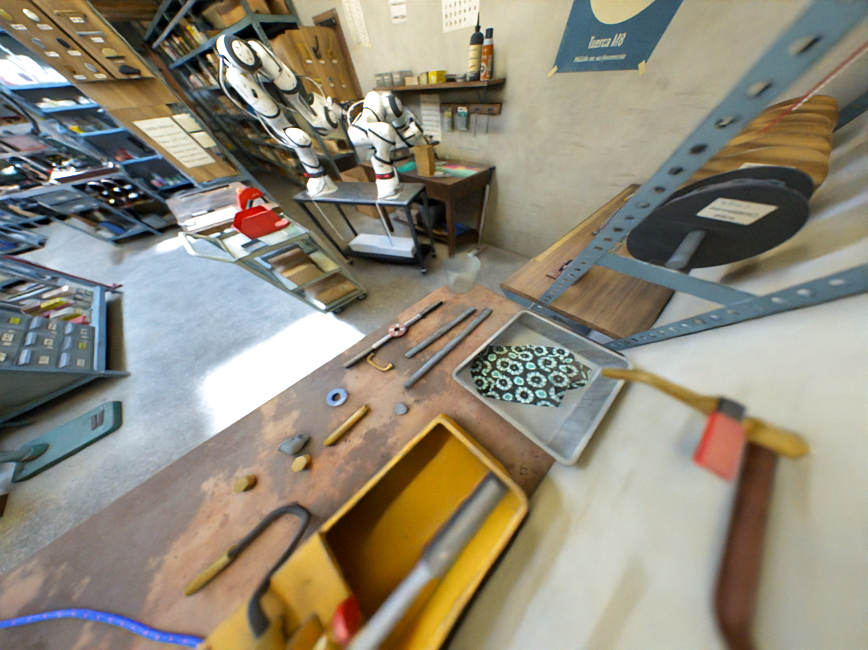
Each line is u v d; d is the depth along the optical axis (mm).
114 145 3603
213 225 1103
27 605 319
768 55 160
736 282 408
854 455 145
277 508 371
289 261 1283
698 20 661
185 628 295
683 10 664
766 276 358
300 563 241
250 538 339
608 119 951
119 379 1438
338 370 539
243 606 224
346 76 1605
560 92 980
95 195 2313
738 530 146
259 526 349
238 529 357
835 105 560
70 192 2255
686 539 175
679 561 168
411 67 1309
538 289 628
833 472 146
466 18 985
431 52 1180
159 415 1254
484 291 688
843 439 155
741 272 422
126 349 1609
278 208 1227
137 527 368
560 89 973
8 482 1082
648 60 771
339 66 1538
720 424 166
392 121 1143
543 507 320
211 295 1965
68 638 296
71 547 357
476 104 1228
